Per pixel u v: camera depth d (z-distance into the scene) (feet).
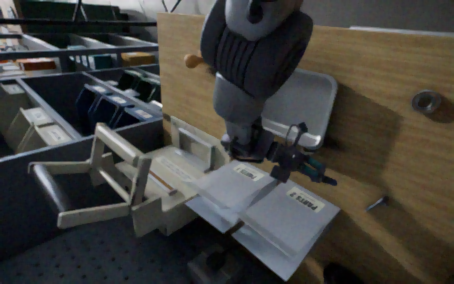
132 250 2.341
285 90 1.592
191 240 2.487
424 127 1.155
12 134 3.064
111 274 2.118
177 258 2.296
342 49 1.299
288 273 1.342
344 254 1.663
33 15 6.525
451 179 1.143
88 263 2.195
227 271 2.024
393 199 1.343
